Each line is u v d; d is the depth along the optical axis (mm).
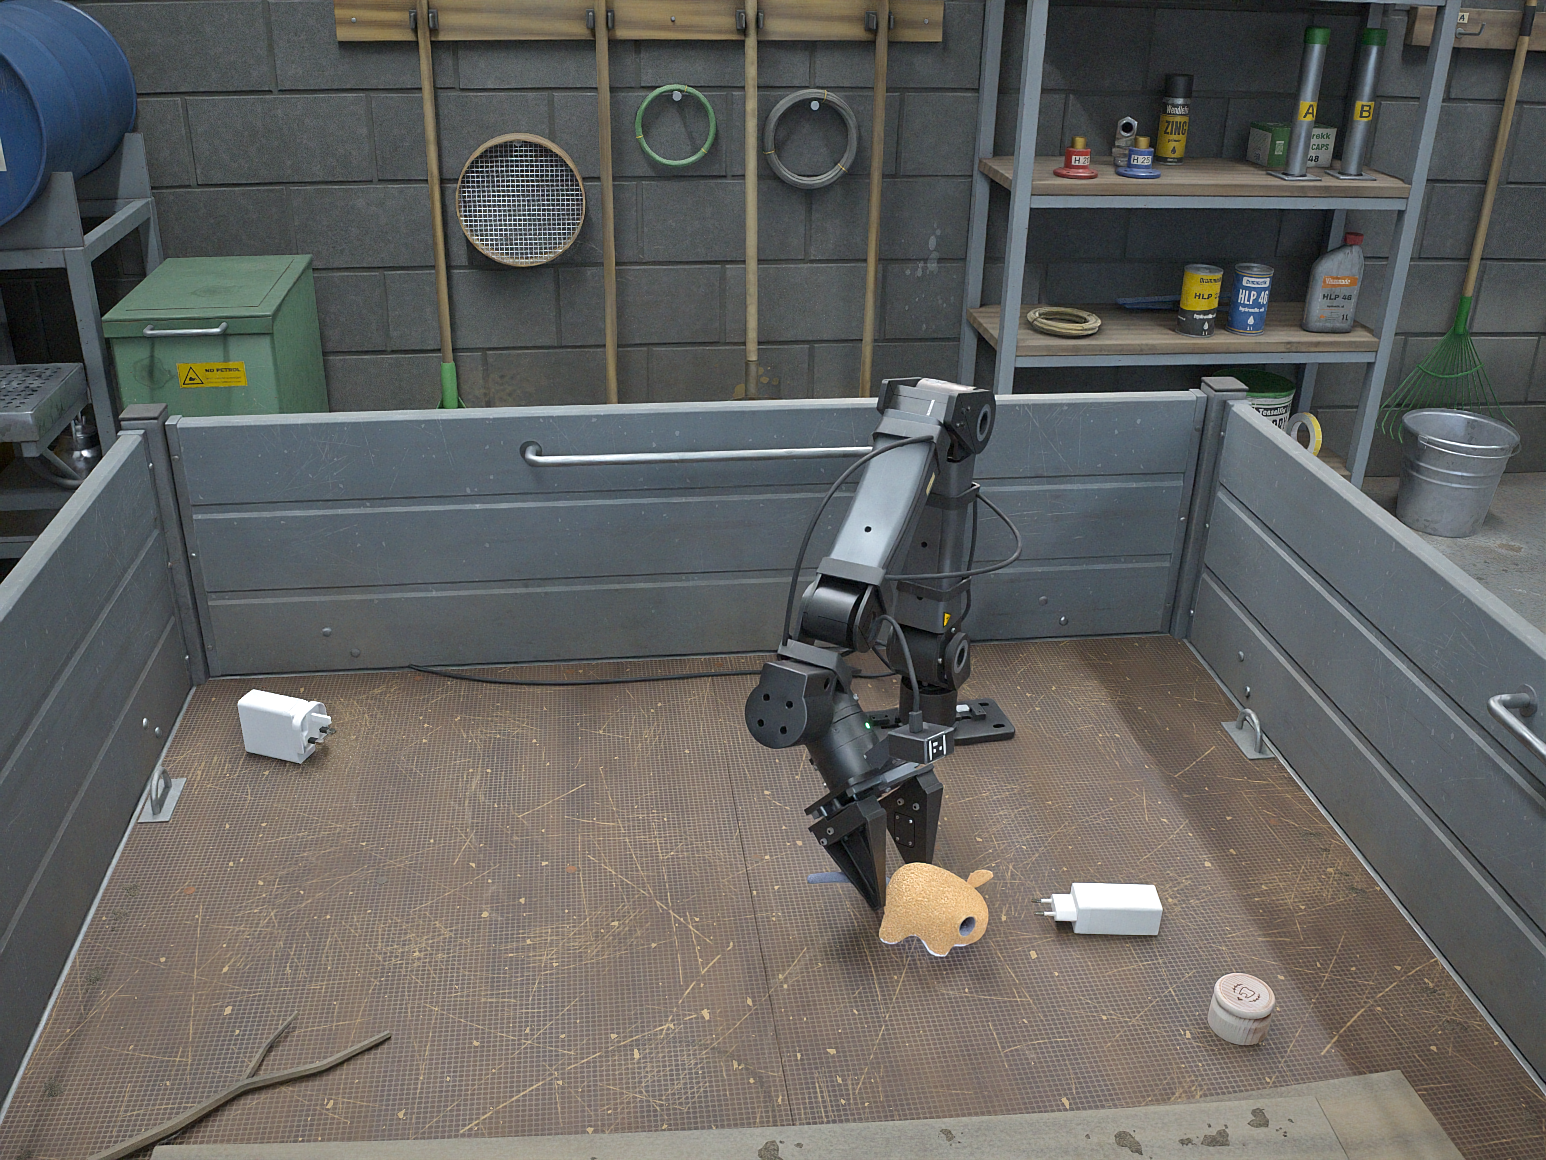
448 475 1560
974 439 1351
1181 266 3424
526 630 1659
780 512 1632
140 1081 1072
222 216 3088
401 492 1562
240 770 1463
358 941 1227
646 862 1338
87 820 1261
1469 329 3604
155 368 2641
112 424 2694
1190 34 3173
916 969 1209
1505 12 3193
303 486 1544
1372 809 1338
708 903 1285
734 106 3124
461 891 1293
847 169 3176
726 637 1698
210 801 1411
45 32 2579
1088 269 3398
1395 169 3378
